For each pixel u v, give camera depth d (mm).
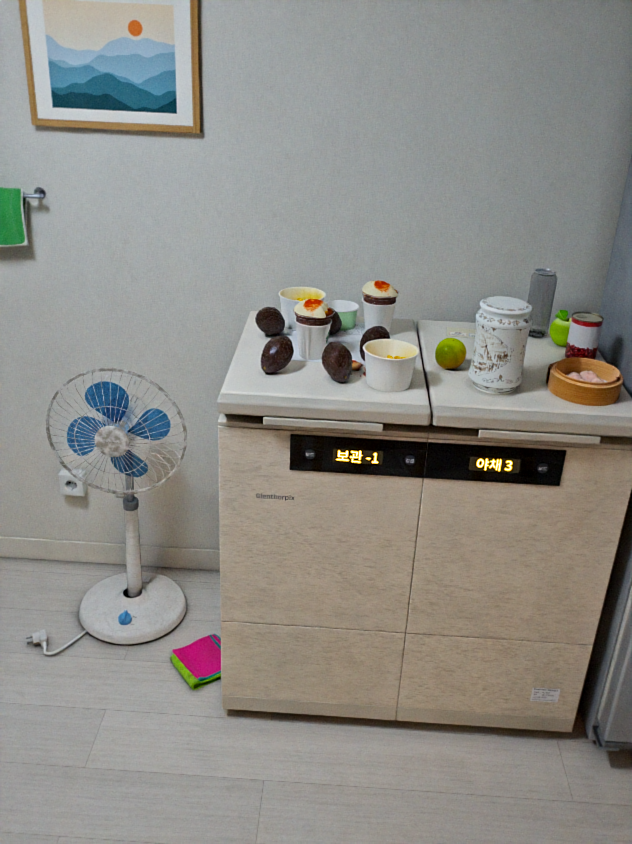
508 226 2225
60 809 1931
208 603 2619
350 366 1838
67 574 2722
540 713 2132
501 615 1998
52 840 1859
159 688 2285
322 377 1875
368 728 2188
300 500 1880
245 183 2208
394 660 2077
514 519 1875
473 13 2002
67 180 2228
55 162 2208
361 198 2211
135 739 2123
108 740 2117
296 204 2226
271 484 1865
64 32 2047
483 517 1876
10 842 1850
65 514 2711
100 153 2192
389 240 2257
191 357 2441
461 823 1941
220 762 2069
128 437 2161
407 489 1853
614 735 2019
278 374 1880
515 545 1906
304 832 1903
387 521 1894
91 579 2703
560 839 1914
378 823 1932
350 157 2165
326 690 2133
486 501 1857
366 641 2054
